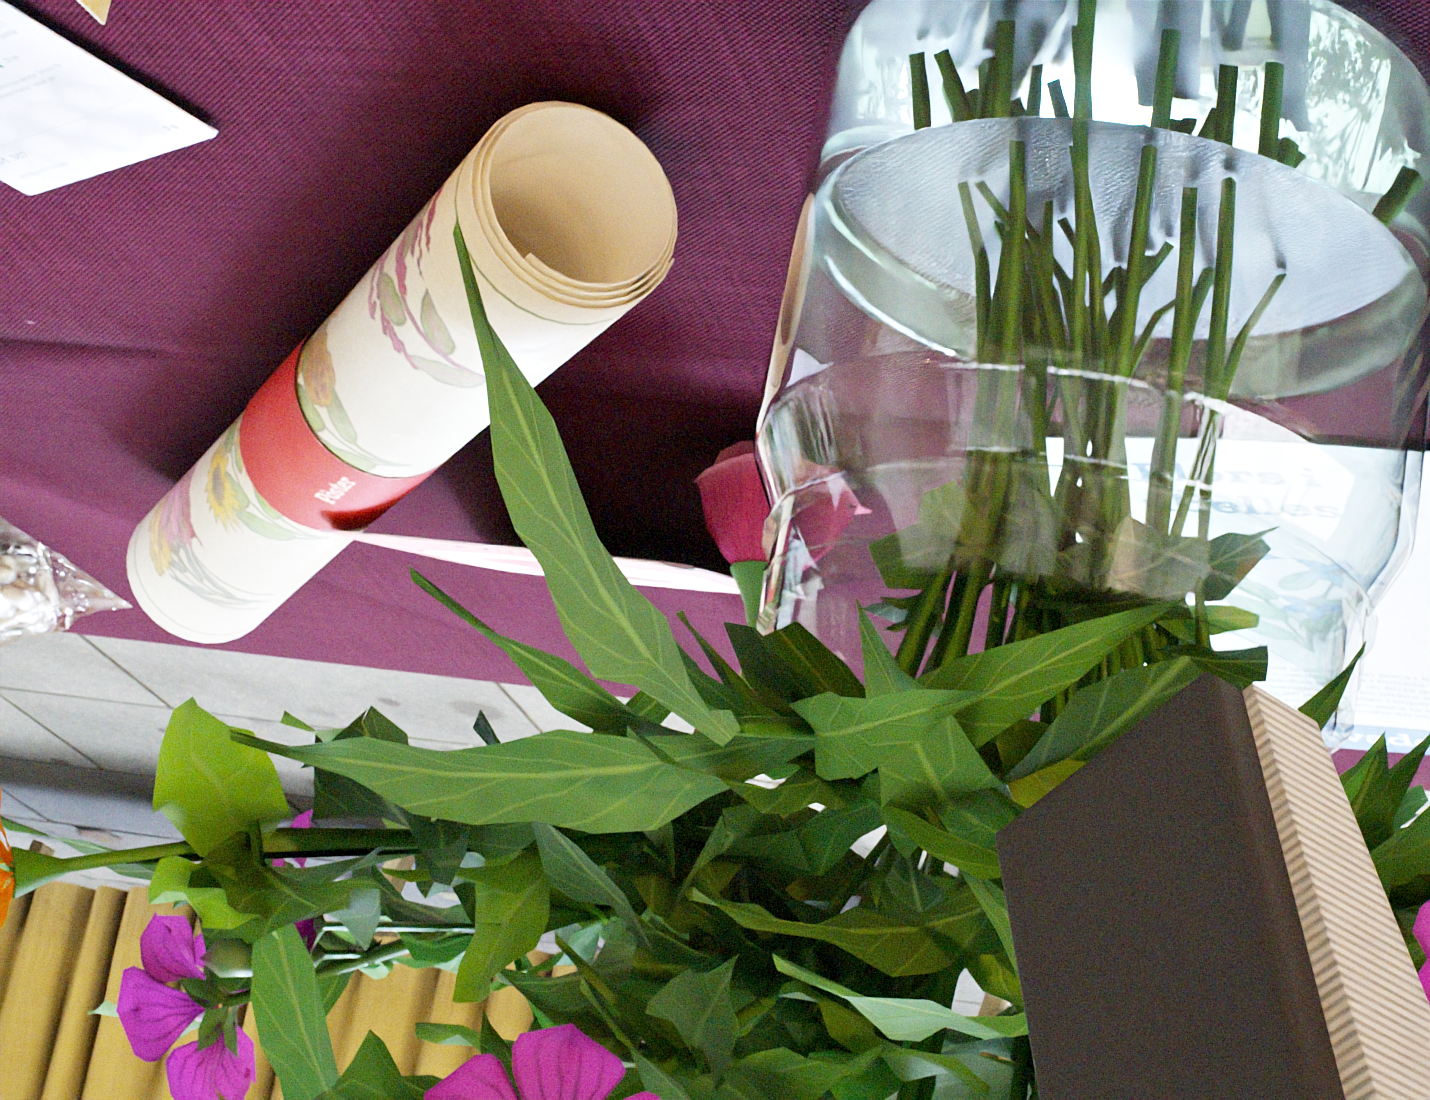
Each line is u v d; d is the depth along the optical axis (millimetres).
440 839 415
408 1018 4164
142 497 841
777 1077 408
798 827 432
